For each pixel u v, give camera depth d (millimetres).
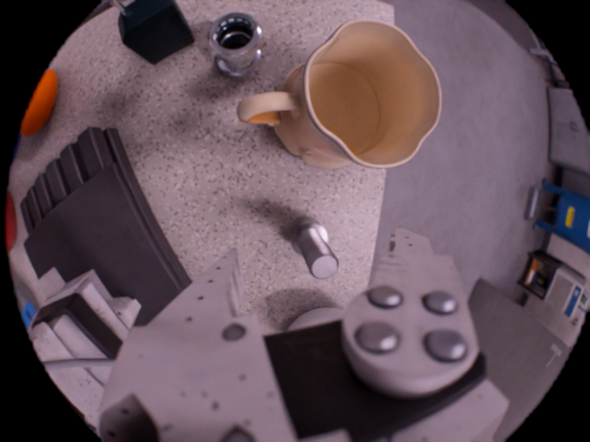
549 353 761
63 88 113
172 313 51
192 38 129
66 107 122
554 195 1629
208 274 74
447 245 1404
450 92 1075
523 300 2003
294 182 189
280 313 228
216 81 152
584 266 1101
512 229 1553
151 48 111
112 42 116
